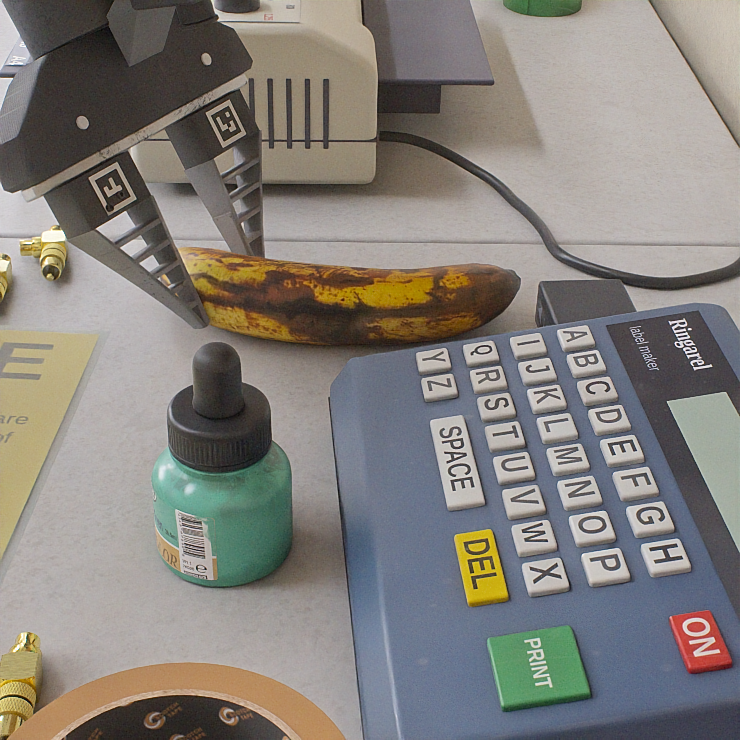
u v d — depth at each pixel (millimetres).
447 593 421
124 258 578
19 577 479
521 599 415
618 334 531
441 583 426
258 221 642
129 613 465
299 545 497
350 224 723
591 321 542
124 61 582
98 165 578
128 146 590
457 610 414
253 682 371
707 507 438
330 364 604
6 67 779
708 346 515
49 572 482
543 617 407
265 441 463
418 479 471
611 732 373
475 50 827
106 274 670
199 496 459
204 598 472
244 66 635
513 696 379
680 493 446
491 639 399
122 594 473
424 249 700
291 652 450
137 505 515
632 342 525
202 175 626
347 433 509
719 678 378
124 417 565
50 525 504
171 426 456
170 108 598
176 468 467
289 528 485
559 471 462
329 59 707
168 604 469
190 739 376
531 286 669
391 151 807
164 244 594
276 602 471
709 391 491
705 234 722
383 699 393
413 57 814
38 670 429
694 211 746
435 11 890
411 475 474
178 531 466
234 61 630
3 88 881
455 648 401
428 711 382
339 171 742
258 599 472
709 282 674
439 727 377
